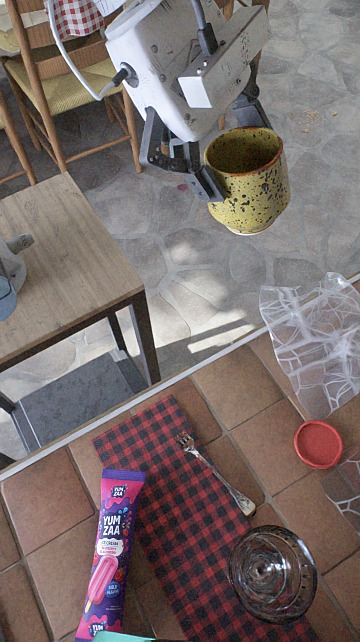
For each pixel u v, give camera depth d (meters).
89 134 2.270
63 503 0.607
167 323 1.766
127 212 2.031
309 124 2.265
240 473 0.619
